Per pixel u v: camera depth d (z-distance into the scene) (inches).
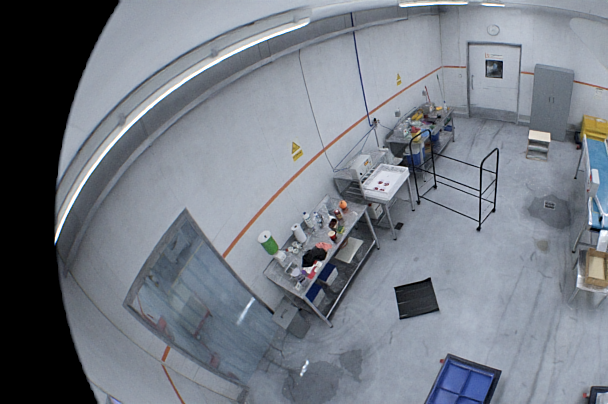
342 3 40.23
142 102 11.04
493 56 229.29
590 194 124.35
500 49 221.87
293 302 122.30
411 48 185.33
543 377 103.50
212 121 63.55
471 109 279.31
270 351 108.59
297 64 95.21
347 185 154.76
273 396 90.67
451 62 242.24
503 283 140.78
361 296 136.60
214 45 18.84
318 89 114.64
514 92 250.03
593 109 227.63
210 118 62.16
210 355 95.82
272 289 111.89
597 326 118.34
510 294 135.86
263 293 105.77
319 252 112.91
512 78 239.97
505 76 240.79
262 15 22.46
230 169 78.58
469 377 94.47
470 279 143.42
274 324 120.60
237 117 74.87
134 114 10.27
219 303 125.20
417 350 115.89
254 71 74.31
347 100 139.10
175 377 43.27
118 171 23.92
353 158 152.75
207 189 69.03
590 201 133.85
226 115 69.22
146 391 18.50
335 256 144.79
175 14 4.36
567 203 182.92
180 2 3.65
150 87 11.37
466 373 95.74
